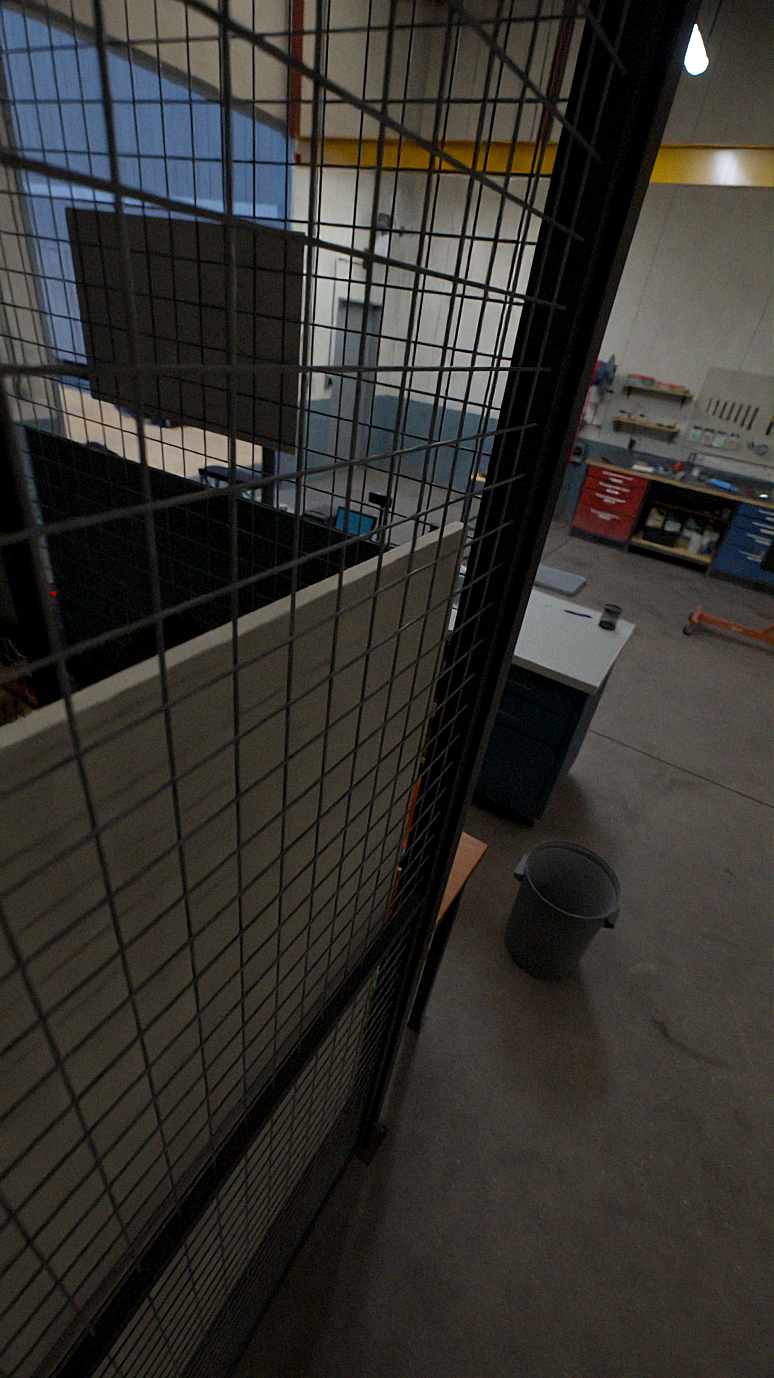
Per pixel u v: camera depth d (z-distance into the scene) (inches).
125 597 48.86
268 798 19.49
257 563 39.16
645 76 18.32
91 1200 19.88
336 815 25.21
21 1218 16.71
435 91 256.94
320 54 9.05
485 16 237.88
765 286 228.03
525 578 28.14
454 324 293.25
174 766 12.83
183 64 171.87
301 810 22.03
